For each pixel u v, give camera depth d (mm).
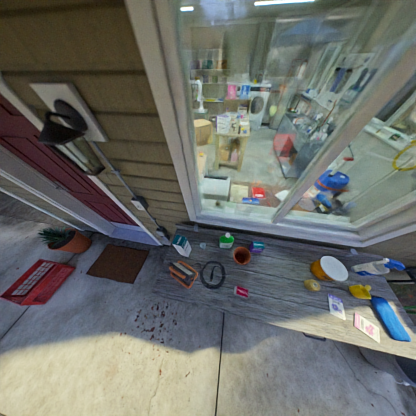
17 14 324
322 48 3059
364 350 1157
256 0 2311
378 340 660
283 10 2898
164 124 463
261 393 1048
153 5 276
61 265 1546
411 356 627
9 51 381
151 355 1191
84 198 1443
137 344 1239
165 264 925
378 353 1057
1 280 1622
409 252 868
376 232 761
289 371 1120
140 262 1735
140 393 1056
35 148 921
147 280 1600
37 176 1166
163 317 1367
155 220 1129
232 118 3077
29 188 1146
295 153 2977
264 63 3941
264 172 3090
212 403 1020
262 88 3917
